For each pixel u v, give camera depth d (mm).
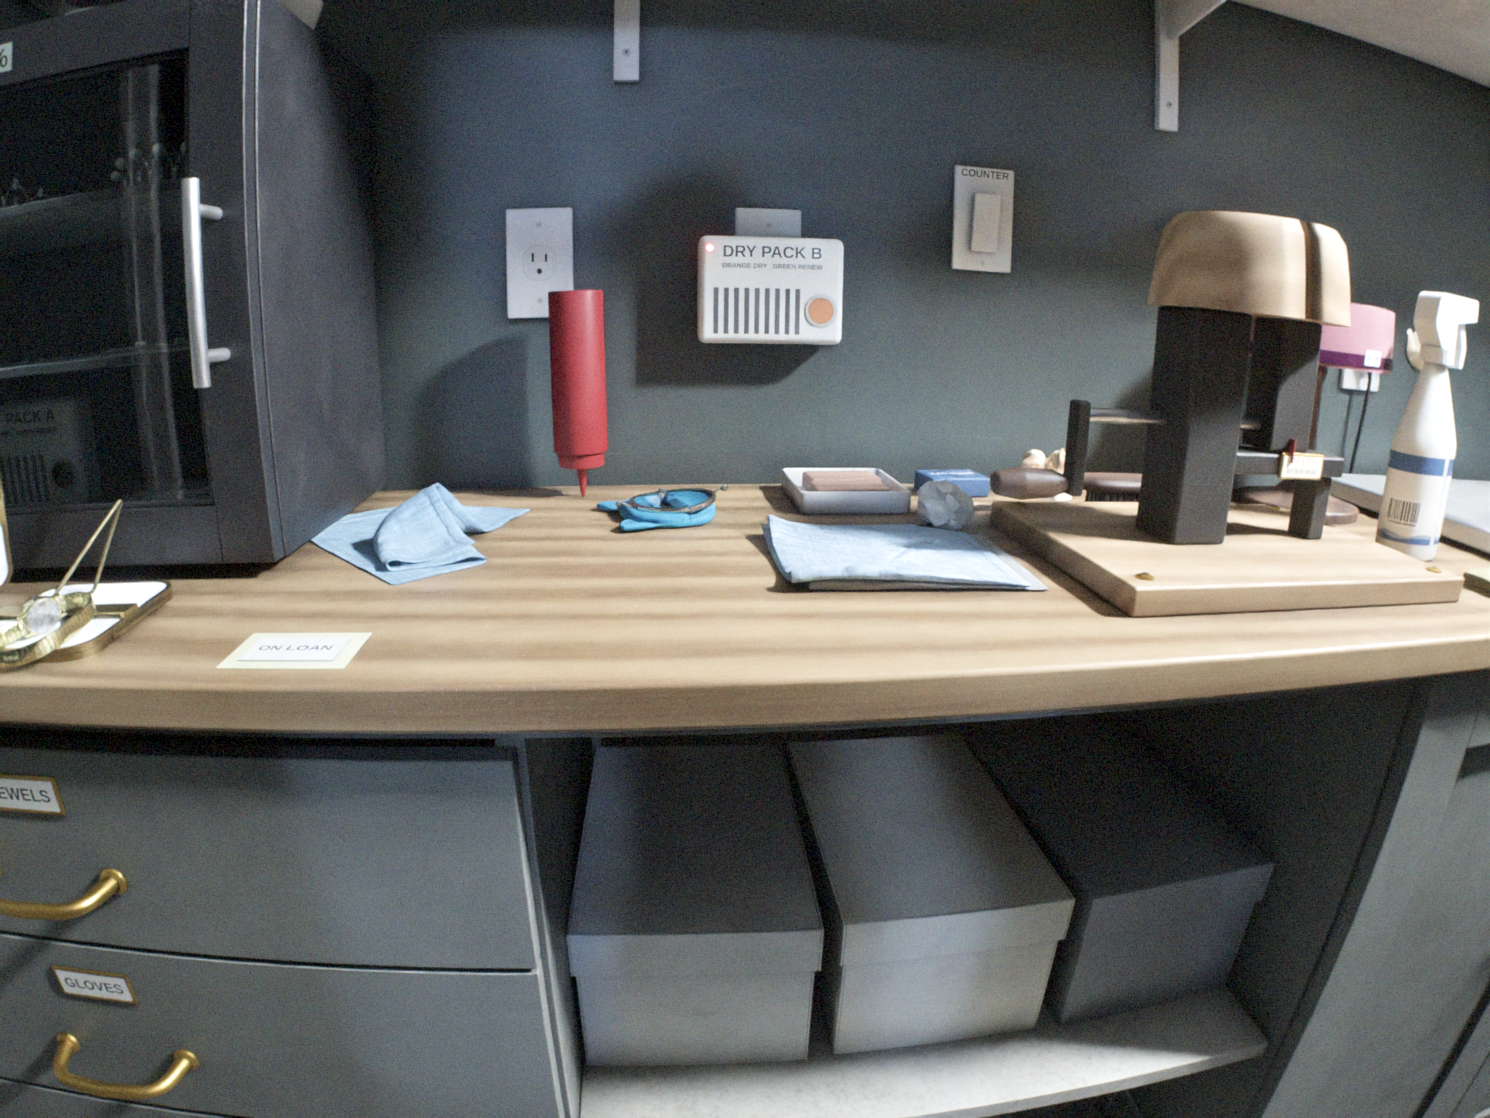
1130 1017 716
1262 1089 666
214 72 483
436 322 861
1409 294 947
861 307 899
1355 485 905
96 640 452
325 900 480
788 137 837
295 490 629
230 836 462
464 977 506
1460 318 631
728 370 907
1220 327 585
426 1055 526
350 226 728
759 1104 644
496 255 847
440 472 910
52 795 441
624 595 575
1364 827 579
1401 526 679
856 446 945
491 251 845
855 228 873
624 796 825
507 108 801
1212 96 853
